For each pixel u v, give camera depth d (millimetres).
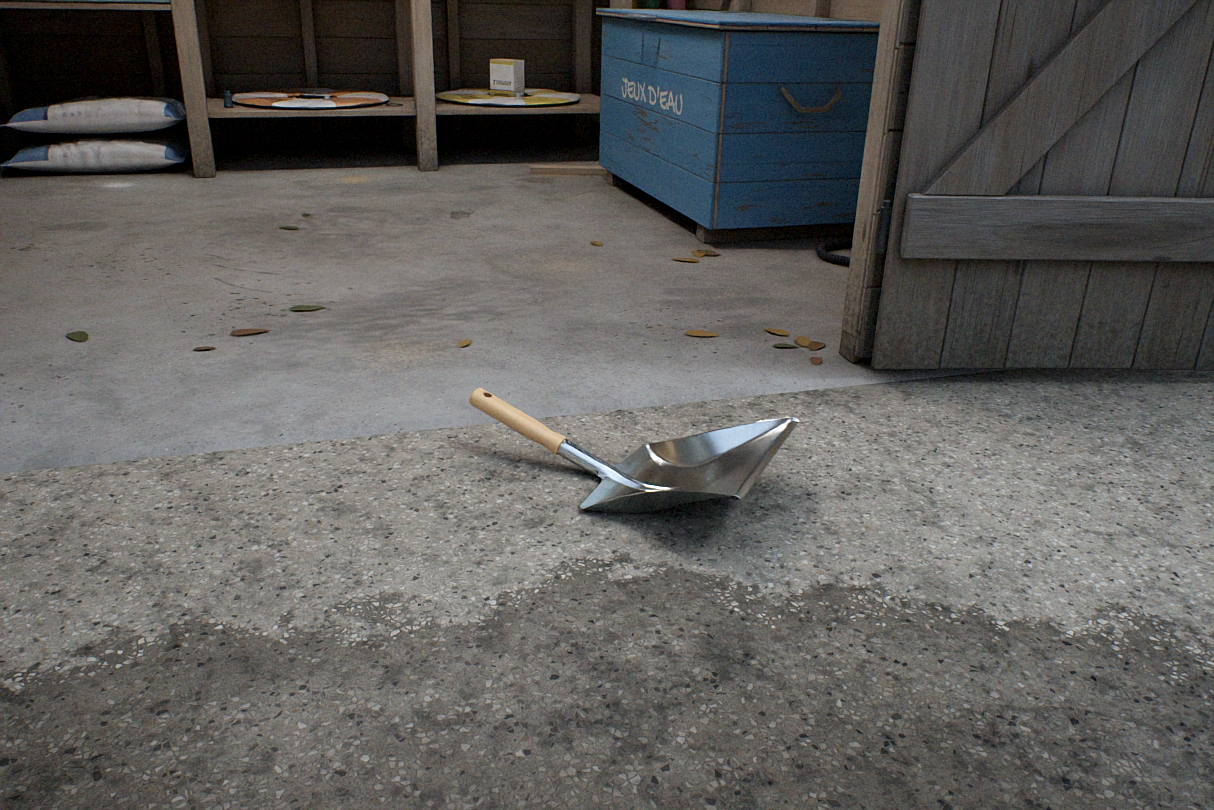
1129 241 1460
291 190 2785
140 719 811
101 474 1203
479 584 1006
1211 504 1208
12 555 1032
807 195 2310
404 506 1151
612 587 1008
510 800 742
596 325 1754
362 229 2375
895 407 1464
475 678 871
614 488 1198
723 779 767
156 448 1259
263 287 1914
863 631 950
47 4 2634
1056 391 1541
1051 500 1207
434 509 1146
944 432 1386
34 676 856
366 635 923
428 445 1303
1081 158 1427
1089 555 1090
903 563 1065
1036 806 749
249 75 3376
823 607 985
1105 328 1539
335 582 1003
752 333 1736
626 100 2728
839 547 1092
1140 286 1514
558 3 3593
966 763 790
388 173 3065
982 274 1490
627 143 2758
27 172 2936
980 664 907
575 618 957
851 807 744
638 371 1551
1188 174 1447
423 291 1917
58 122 2839
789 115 2217
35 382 1445
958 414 1446
